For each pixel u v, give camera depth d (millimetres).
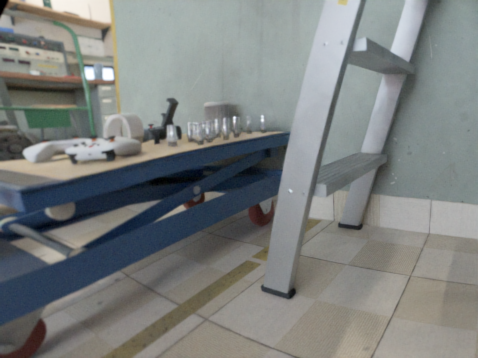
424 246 813
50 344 379
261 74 969
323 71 441
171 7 1051
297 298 582
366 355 437
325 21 421
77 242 734
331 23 419
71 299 485
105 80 2301
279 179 929
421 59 790
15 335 330
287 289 572
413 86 816
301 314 534
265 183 865
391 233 899
